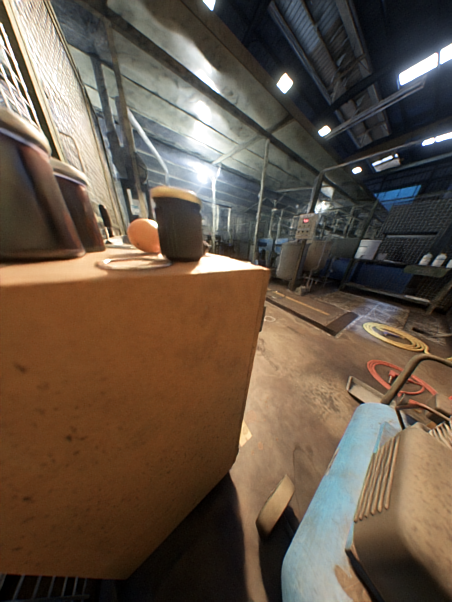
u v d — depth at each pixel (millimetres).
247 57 1403
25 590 288
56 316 88
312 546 271
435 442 244
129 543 266
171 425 201
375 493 231
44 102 449
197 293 141
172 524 367
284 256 2864
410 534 167
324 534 278
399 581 173
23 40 398
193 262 192
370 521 213
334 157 2735
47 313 85
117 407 138
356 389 898
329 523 289
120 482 184
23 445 105
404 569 167
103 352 112
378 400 839
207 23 1170
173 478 269
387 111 7693
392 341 1399
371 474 277
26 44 408
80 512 164
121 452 165
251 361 275
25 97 407
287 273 2911
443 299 2473
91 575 231
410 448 242
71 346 98
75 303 91
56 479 130
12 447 101
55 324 89
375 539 198
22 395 93
